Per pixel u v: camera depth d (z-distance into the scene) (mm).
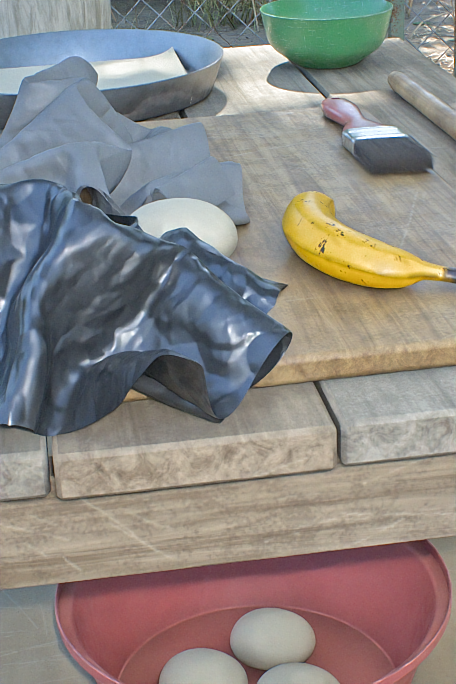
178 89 1347
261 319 731
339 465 775
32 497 728
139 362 704
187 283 746
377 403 752
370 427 736
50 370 733
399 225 970
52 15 2629
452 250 919
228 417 745
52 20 2632
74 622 1155
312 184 1068
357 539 797
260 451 728
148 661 1258
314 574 1314
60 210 759
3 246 776
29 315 711
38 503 755
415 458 781
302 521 786
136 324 760
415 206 1008
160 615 1300
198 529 778
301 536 790
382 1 1556
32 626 1323
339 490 782
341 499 784
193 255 756
